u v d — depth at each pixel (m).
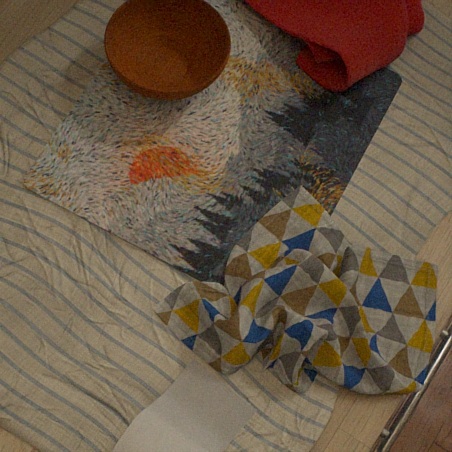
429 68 1.044
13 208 0.960
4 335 0.925
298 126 1.007
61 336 0.929
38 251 0.950
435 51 1.051
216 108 1.005
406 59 1.045
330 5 1.024
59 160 0.975
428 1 1.071
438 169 1.010
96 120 0.990
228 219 0.972
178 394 0.918
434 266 0.980
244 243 0.964
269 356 0.930
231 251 0.959
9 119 0.986
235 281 0.950
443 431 1.828
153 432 0.845
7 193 0.964
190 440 0.863
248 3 1.027
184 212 0.970
